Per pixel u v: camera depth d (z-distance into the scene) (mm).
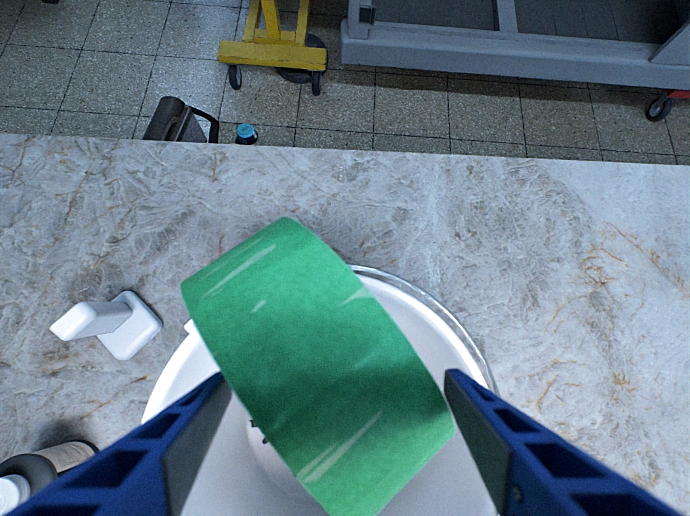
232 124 1754
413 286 328
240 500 415
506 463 75
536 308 622
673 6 1595
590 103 1889
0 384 548
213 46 1900
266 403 91
